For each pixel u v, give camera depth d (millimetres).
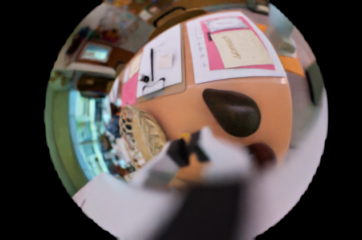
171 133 217
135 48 1782
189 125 189
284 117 81
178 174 215
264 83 102
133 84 326
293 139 334
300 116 270
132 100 328
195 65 171
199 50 162
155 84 234
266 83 100
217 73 148
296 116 321
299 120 283
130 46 1596
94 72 955
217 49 139
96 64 897
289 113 72
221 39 128
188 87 186
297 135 292
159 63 215
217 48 138
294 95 322
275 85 88
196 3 460
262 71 98
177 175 217
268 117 103
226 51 129
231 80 138
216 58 144
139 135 278
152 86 242
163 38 222
